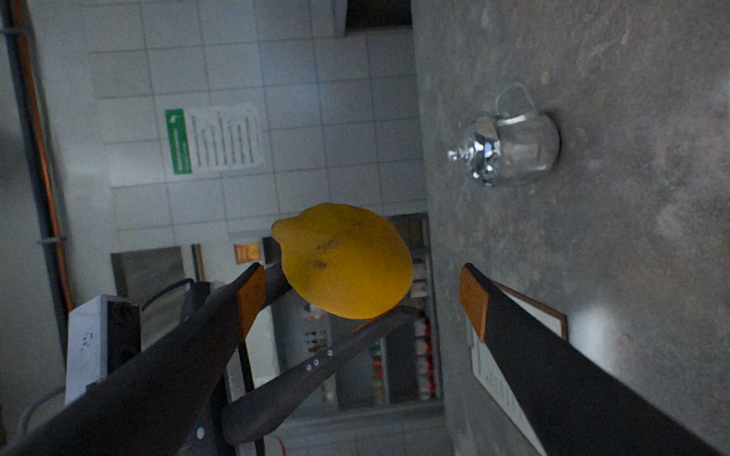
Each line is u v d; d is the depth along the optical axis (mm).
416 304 3390
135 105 1664
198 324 90
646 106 289
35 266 1685
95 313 191
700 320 265
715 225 247
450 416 958
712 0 234
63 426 56
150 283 2904
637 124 299
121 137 1670
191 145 1698
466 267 137
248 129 1714
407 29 1740
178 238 1730
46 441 53
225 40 1674
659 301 297
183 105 1682
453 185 748
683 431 56
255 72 1697
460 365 829
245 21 1674
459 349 824
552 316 442
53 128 1645
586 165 363
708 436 268
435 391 3359
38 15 1601
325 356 173
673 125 269
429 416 1915
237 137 1712
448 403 964
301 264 141
